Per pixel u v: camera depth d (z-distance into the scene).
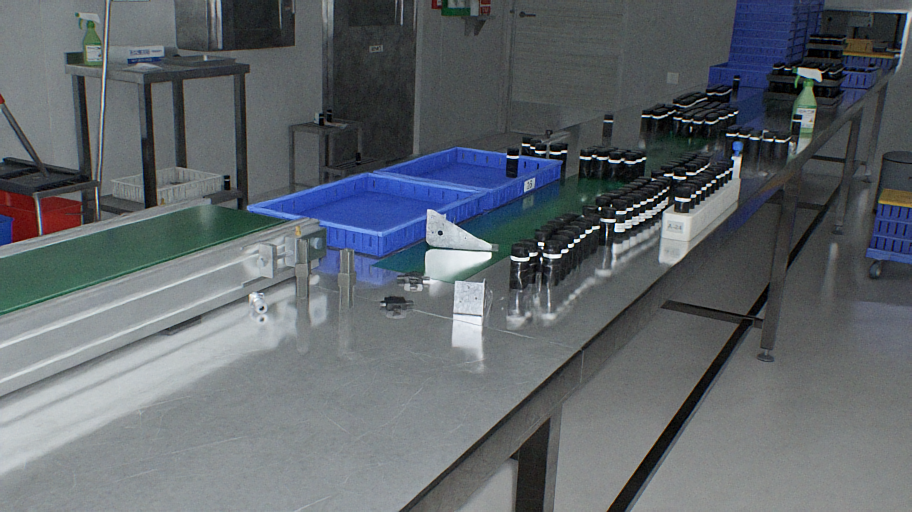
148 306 1.178
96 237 1.331
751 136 2.692
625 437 2.703
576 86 7.569
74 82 3.940
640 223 1.850
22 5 3.747
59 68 3.953
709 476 2.509
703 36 6.922
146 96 3.768
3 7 3.675
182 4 4.434
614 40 7.323
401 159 6.594
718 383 3.101
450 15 6.704
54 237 1.315
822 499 2.422
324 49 5.645
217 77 4.808
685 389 3.043
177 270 1.212
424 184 1.953
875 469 2.587
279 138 5.346
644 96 7.250
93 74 3.849
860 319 3.771
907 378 3.211
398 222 1.781
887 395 3.068
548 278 1.466
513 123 7.923
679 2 6.947
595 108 7.536
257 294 1.318
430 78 6.764
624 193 1.853
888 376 3.221
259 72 5.090
